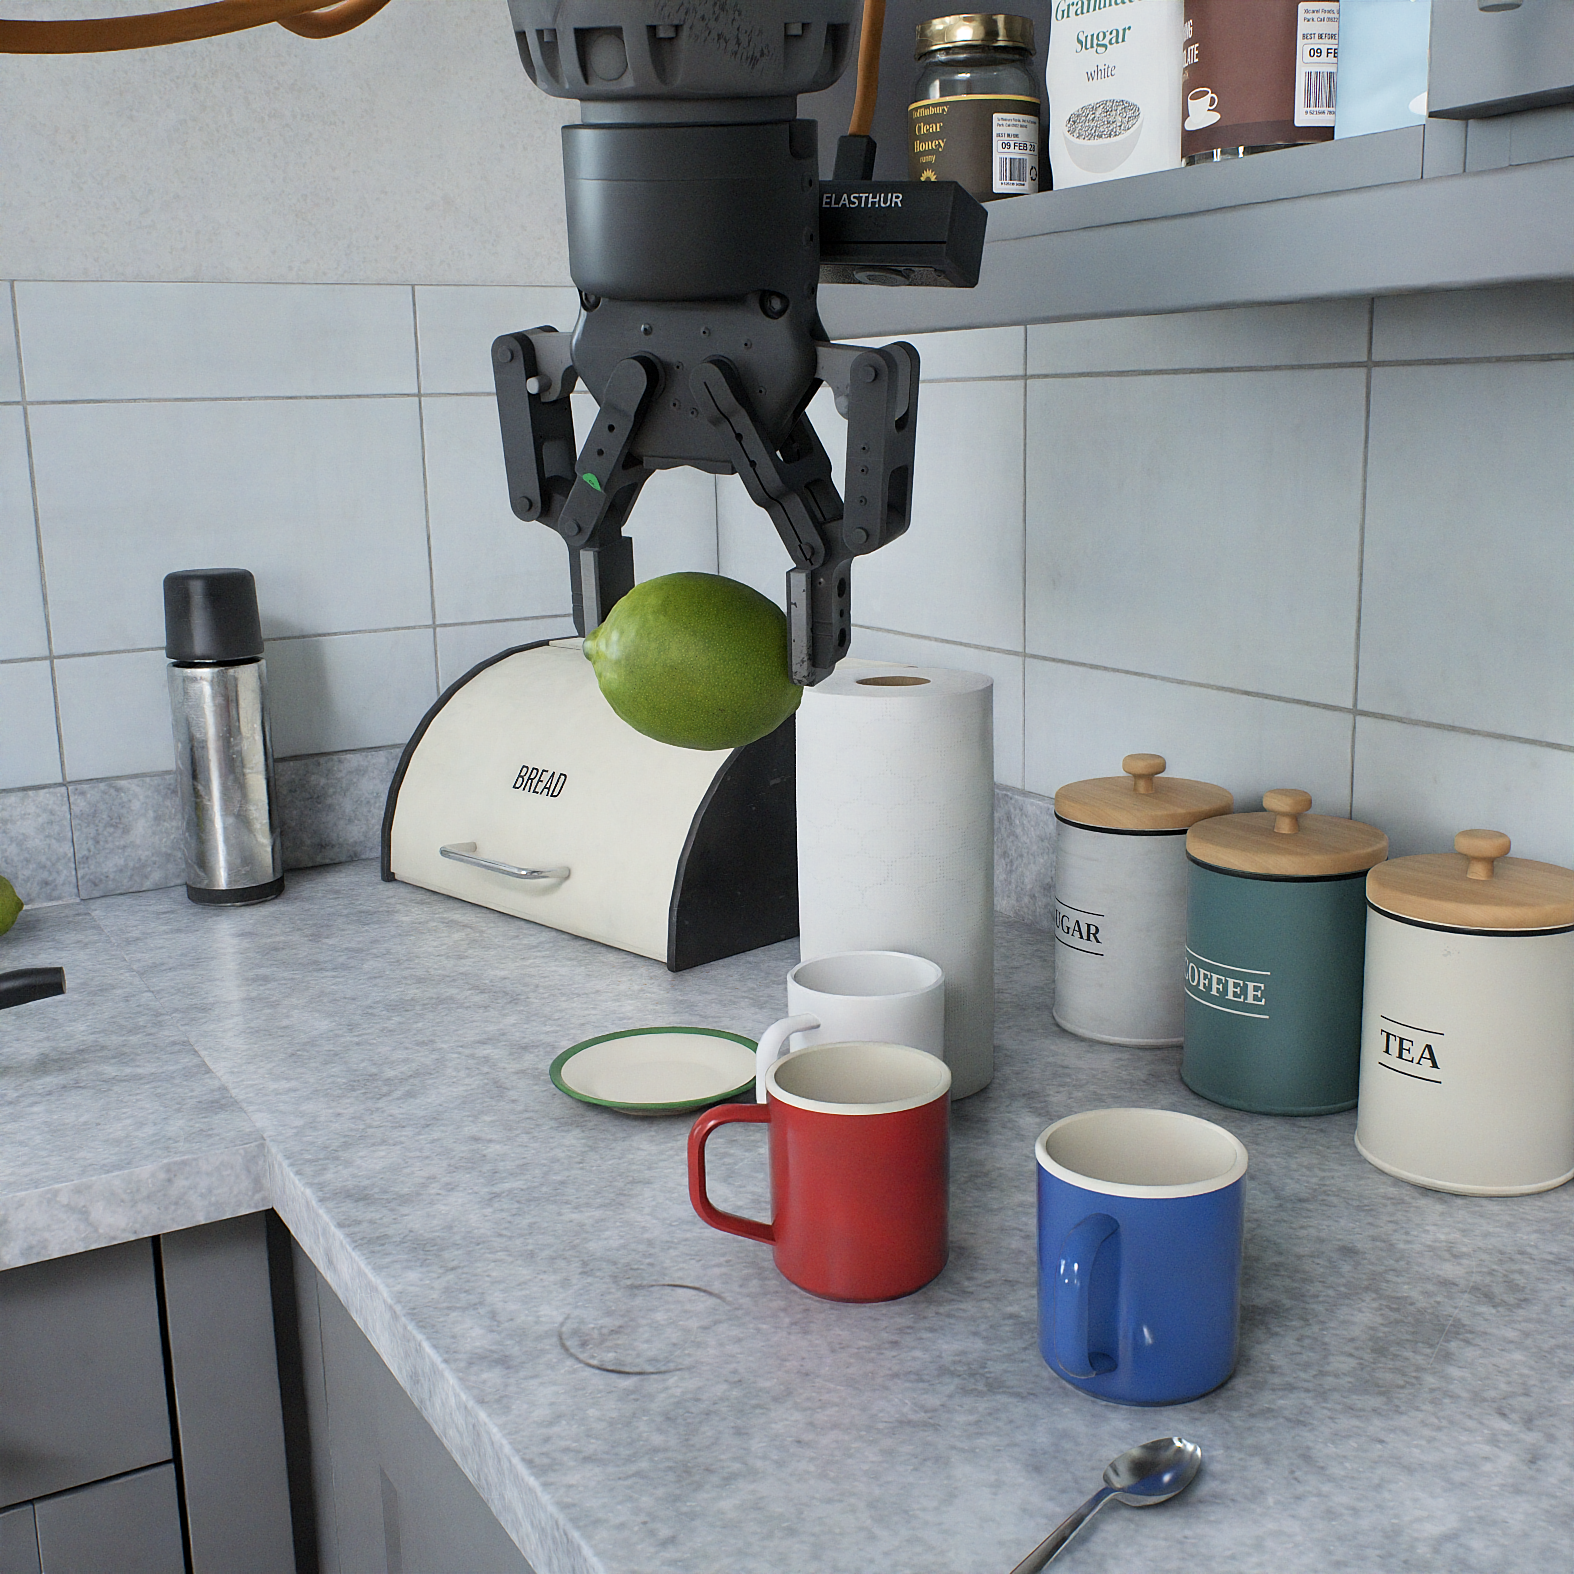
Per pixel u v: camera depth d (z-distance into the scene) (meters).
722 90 0.496
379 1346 0.835
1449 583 1.006
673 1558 0.623
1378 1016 0.906
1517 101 0.563
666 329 0.551
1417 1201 0.883
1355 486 1.055
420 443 1.584
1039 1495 0.654
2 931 1.370
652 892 1.283
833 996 0.916
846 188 0.582
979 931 1.017
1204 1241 0.692
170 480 1.487
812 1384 0.731
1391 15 0.741
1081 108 0.935
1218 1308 0.703
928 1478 0.666
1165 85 0.893
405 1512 0.929
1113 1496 0.631
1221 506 1.152
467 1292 0.814
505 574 1.642
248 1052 1.129
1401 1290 0.796
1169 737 1.220
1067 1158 0.754
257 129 1.482
